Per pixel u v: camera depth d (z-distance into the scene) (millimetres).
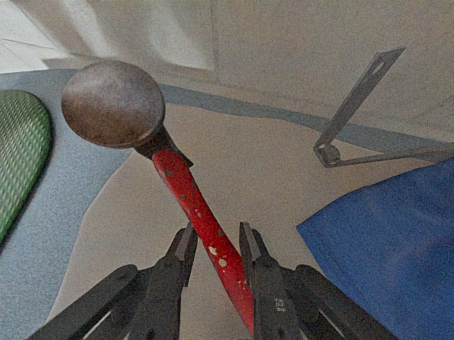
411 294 124
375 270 124
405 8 159
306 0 172
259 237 99
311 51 217
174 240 93
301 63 235
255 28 209
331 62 223
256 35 216
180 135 186
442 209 148
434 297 121
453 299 117
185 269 78
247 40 225
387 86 233
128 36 268
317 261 134
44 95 210
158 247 142
